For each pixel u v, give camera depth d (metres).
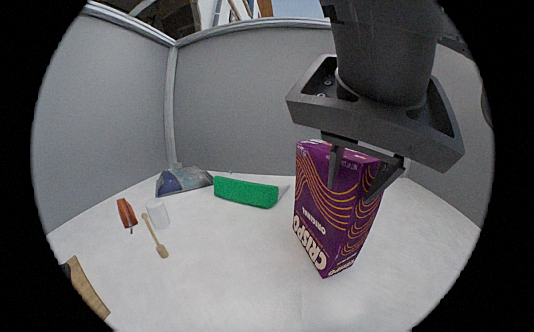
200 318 0.080
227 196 0.418
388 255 0.151
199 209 0.361
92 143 0.239
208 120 0.636
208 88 0.601
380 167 0.092
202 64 0.576
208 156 0.678
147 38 0.363
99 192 0.260
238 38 0.521
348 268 0.160
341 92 0.064
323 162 0.160
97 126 0.255
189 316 0.078
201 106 0.626
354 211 0.116
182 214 0.326
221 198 0.433
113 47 0.213
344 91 0.060
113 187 0.332
